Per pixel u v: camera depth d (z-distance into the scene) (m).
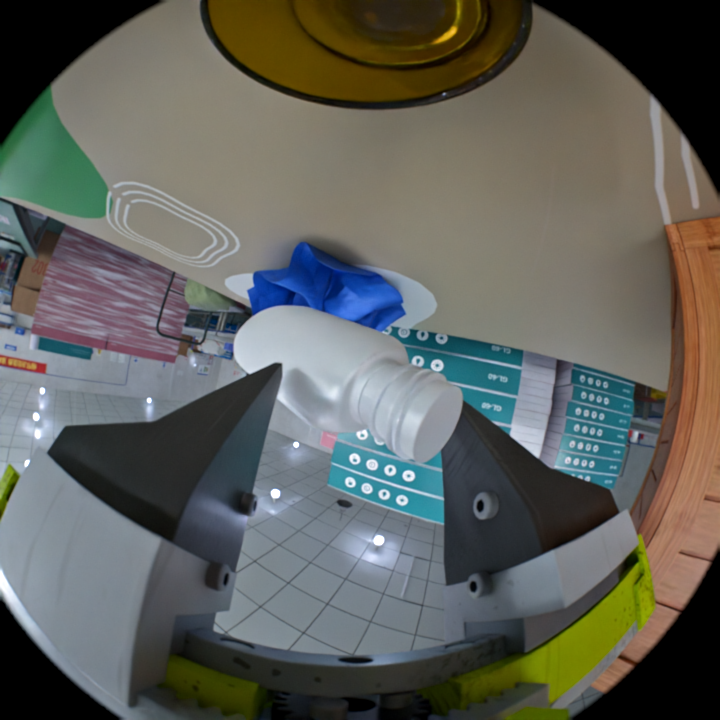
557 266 0.163
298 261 0.271
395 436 0.053
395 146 0.111
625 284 0.115
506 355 0.590
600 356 0.295
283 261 0.344
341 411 0.067
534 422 1.013
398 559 3.236
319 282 0.295
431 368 0.673
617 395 0.698
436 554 3.412
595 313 0.193
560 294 0.203
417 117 0.082
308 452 8.307
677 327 0.059
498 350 0.602
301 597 2.075
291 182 0.166
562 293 0.199
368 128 0.100
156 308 1.554
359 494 0.710
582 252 0.125
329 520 4.216
